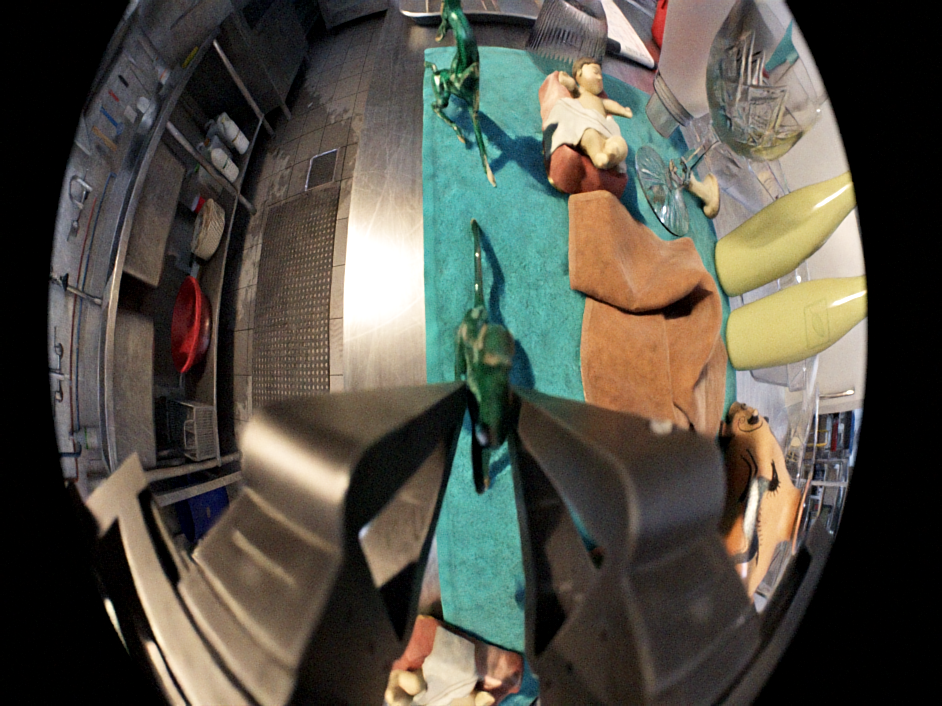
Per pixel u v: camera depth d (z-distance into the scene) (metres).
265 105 0.972
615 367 0.114
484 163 0.141
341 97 1.192
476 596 0.112
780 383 0.129
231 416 0.923
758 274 0.085
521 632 0.107
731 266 0.116
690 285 0.087
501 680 0.083
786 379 0.319
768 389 0.129
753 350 0.093
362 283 0.141
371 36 1.302
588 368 0.126
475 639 0.104
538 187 0.146
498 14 0.163
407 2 0.174
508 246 0.140
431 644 0.091
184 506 0.578
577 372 0.131
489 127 0.153
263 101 0.939
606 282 0.120
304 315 1.001
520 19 0.172
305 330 0.992
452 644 0.094
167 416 0.623
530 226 0.142
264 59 0.728
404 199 0.148
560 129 0.125
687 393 0.084
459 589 0.113
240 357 0.968
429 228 0.141
